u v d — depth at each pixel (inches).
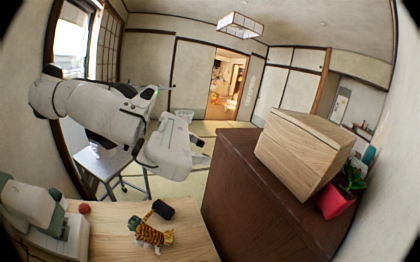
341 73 60.14
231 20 48.32
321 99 80.71
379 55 27.42
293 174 8.68
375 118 53.95
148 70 95.81
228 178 14.99
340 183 6.82
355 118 72.07
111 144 9.95
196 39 97.55
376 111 52.54
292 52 97.28
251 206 11.03
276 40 98.31
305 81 91.70
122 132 7.65
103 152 24.97
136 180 53.26
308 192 7.31
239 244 12.25
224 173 15.88
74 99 6.05
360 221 4.14
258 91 144.91
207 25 94.07
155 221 16.78
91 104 6.59
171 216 17.51
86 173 43.75
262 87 139.41
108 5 30.11
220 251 16.73
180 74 108.92
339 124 86.79
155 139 7.81
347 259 2.12
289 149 9.14
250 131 18.59
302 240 5.76
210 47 106.29
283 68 110.08
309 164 7.50
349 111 77.10
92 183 42.94
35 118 12.70
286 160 9.37
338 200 5.58
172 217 18.21
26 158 9.08
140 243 11.34
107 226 13.07
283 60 108.48
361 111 66.12
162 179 58.01
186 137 10.37
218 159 17.37
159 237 12.95
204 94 126.19
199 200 51.74
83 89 6.49
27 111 9.64
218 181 17.43
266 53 126.49
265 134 11.55
